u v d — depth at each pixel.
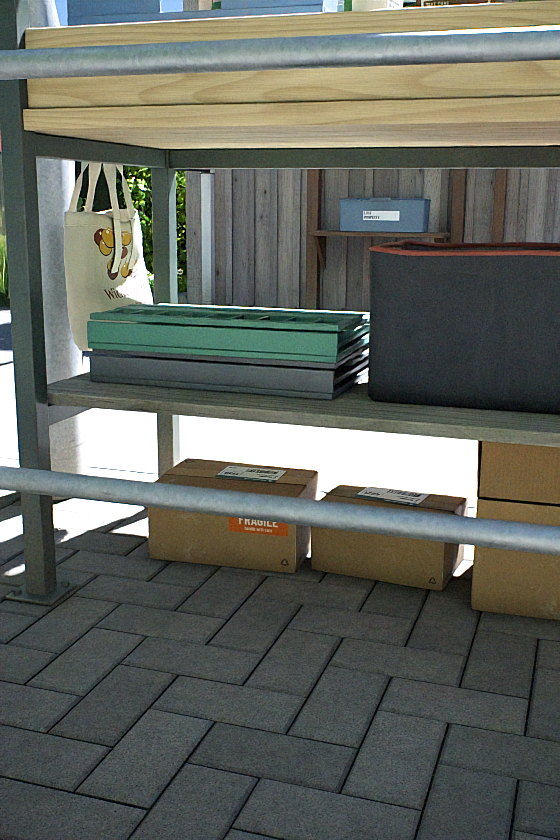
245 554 1.778
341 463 2.514
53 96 1.461
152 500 1.328
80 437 2.201
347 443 2.724
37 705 1.299
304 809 1.080
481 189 5.234
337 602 1.642
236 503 1.288
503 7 1.234
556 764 1.173
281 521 1.277
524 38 1.051
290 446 2.685
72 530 1.987
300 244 5.626
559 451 1.511
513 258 1.434
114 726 1.248
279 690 1.348
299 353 1.566
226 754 1.188
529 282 1.434
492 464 1.547
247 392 1.608
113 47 1.211
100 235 1.884
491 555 1.582
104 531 1.987
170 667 1.406
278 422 1.487
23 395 1.569
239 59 1.158
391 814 1.073
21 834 1.035
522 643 1.495
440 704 1.311
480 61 1.085
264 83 1.354
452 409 1.505
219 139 1.652
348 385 1.650
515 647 1.481
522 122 1.254
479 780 1.138
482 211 5.257
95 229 1.874
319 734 1.233
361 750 1.201
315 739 1.228
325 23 1.309
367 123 1.307
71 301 1.908
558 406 1.463
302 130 1.428
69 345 2.130
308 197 5.459
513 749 1.205
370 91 1.309
